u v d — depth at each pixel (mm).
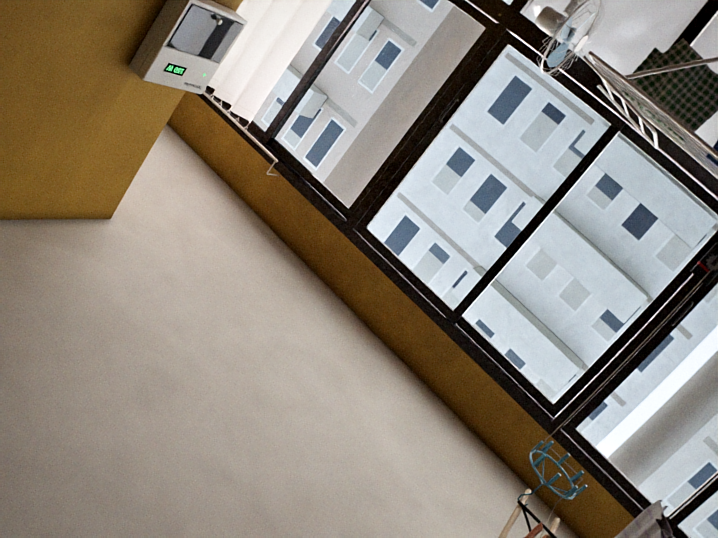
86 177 2261
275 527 1796
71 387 1728
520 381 2974
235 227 3198
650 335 2634
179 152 3501
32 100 1840
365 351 3017
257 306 2727
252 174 3484
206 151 3609
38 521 1347
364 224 3228
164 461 1736
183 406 1962
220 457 1887
